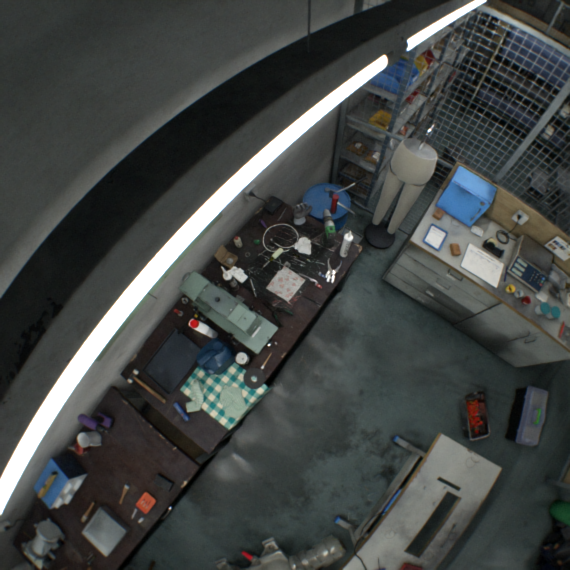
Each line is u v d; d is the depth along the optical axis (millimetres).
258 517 1939
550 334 1589
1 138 459
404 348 2459
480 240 1835
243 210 1830
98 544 1115
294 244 1855
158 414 2055
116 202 138
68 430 1327
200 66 869
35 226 696
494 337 2135
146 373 1547
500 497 1927
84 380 1292
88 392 1368
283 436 2198
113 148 803
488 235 1851
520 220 1684
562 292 1697
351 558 1257
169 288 1603
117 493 1285
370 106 2254
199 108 165
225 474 2070
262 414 2261
